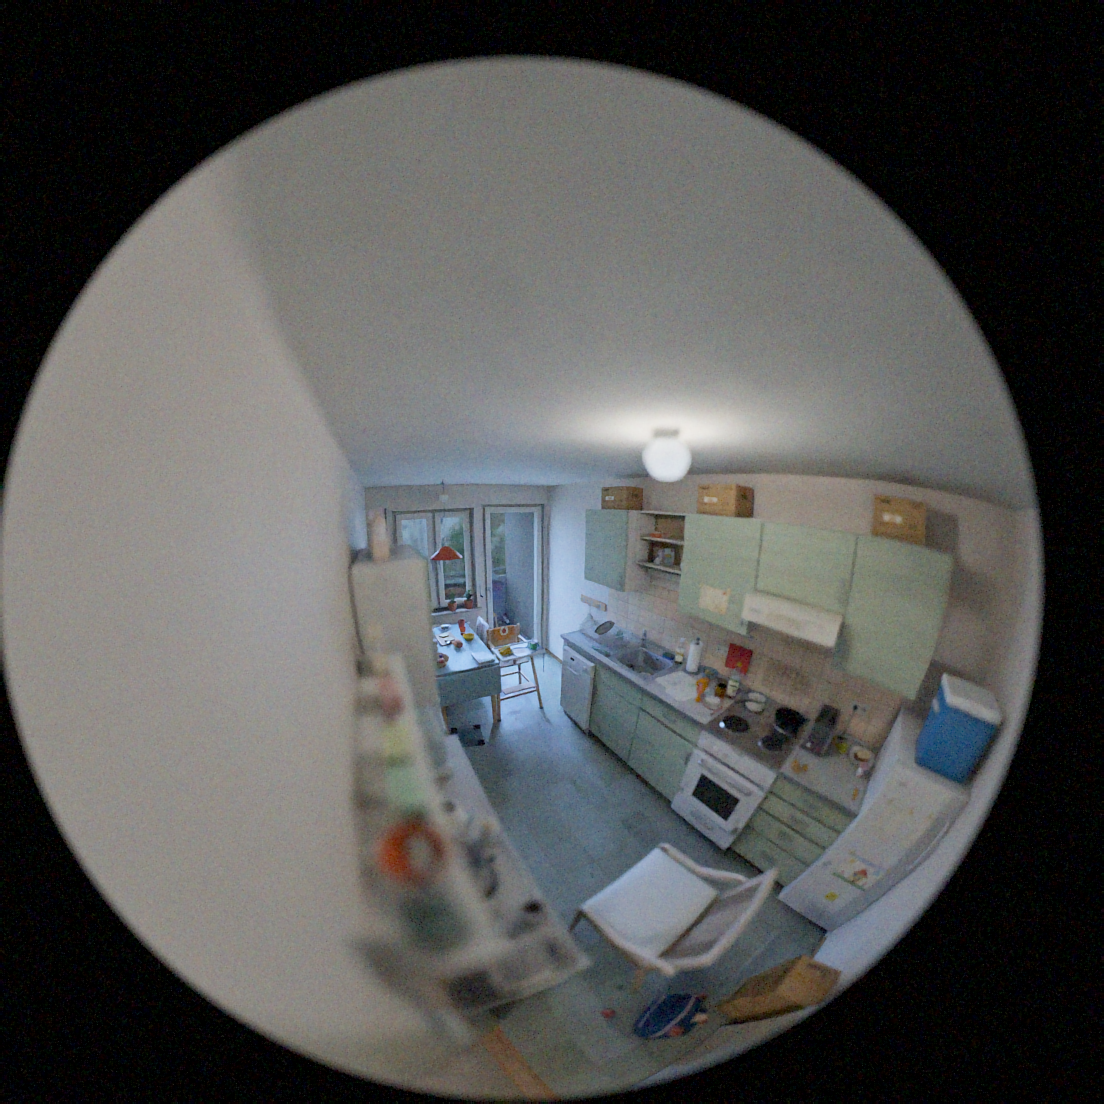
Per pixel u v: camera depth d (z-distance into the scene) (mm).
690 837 1443
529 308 326
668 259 190
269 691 278
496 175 100
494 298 300
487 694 2715
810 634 1026
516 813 1848
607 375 550
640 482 2538
